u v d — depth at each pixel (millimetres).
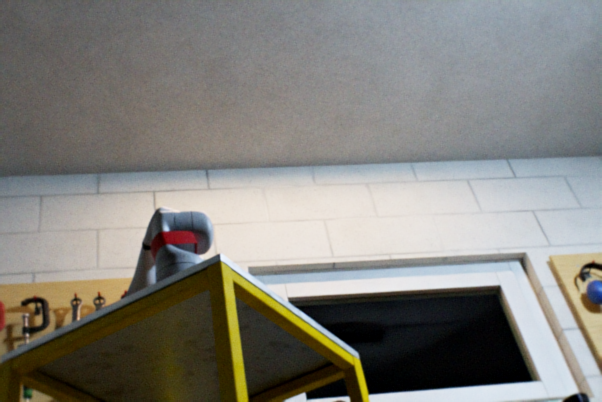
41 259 2883
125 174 3227
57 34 2712
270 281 2968
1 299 2702
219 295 1116
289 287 2935
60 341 1234
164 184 3204
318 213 3155
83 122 3012
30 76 2825
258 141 3202
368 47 2925
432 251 3058
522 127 3341
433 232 3130
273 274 2990
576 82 3191
